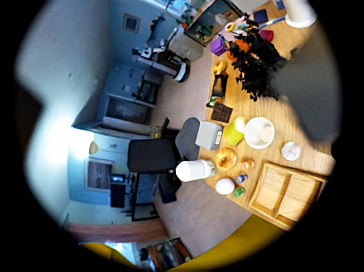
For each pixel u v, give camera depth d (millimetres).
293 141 173
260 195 190
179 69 2348
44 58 596
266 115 267
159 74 4391
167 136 1272
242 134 284
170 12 1596
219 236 622
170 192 1548
